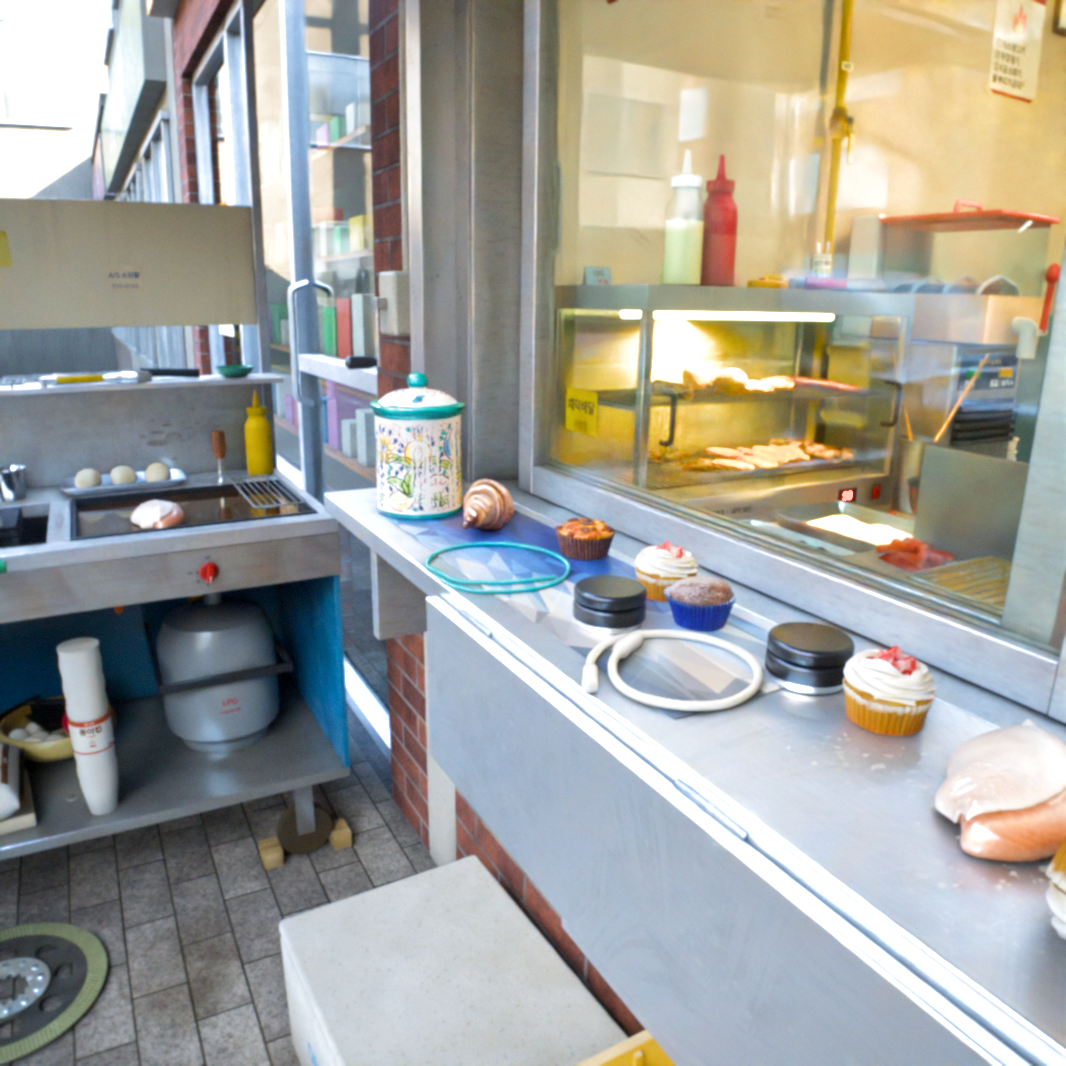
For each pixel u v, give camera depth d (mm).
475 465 1399
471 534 1096
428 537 1080
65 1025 1365
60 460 1878
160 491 1829
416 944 1254
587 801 647
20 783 1587
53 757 1741
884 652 623
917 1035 384
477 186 1278
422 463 1146
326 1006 1134
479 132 1258
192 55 3582
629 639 729
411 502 1160
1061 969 378
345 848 1882
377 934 1273
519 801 761
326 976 1187
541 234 1221
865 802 516
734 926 501
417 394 1147
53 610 1426
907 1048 390
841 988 426
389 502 1173
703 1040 544
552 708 681
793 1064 466
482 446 1396
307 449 2686
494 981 1186
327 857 1850
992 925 409
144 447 1960
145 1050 1339
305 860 1837
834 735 598
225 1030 1387
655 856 571
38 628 1936
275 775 1770
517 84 1267
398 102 1505
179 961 1535
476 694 820
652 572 855
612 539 1002
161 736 1915
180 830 1928
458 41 1245
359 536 1172
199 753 1847
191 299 1923
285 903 1701
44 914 1639
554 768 690
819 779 542
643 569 862
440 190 1306
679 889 549
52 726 1804
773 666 674
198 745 1853
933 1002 381
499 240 1318
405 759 1940
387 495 1172
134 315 1873
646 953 596
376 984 1176
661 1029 589
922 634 715
